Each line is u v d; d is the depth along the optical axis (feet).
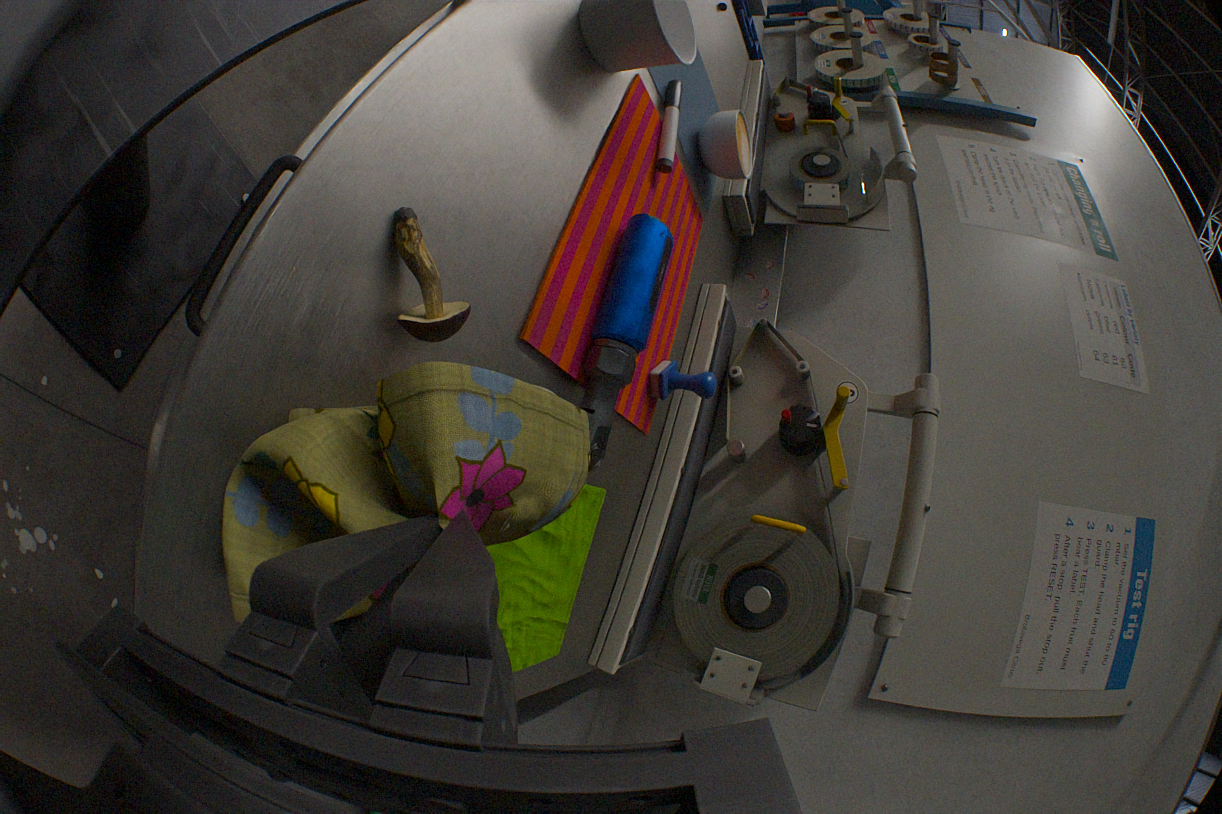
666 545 1.510
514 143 0.742
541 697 1.969
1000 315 1.473
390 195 0.549
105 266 1.238
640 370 1.353
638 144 1.132
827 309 2.059
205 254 1.894
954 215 1.755
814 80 2.573
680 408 1.635
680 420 1.616
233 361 0.395
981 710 0.911
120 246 1.307
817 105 1.997
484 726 0.168
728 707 1.551
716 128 1.446
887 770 1.045
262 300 0.417
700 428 1.626
